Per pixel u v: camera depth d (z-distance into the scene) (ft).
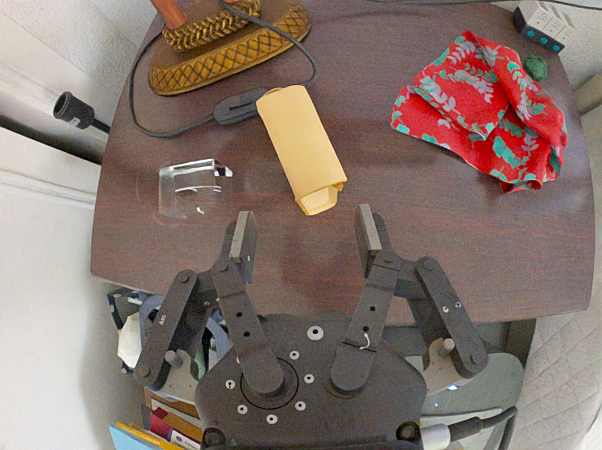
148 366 0.279
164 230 0.905
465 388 1.534
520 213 0.785
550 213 0.768
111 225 0.934
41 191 1.117
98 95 1.350
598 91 0.945
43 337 1.069
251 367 0.262
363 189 0.850
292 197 0.869
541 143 0.674
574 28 0.565
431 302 0.339
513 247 0.779
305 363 0.290
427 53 0.869
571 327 1.225
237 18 0.767
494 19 0.854
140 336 1.385
